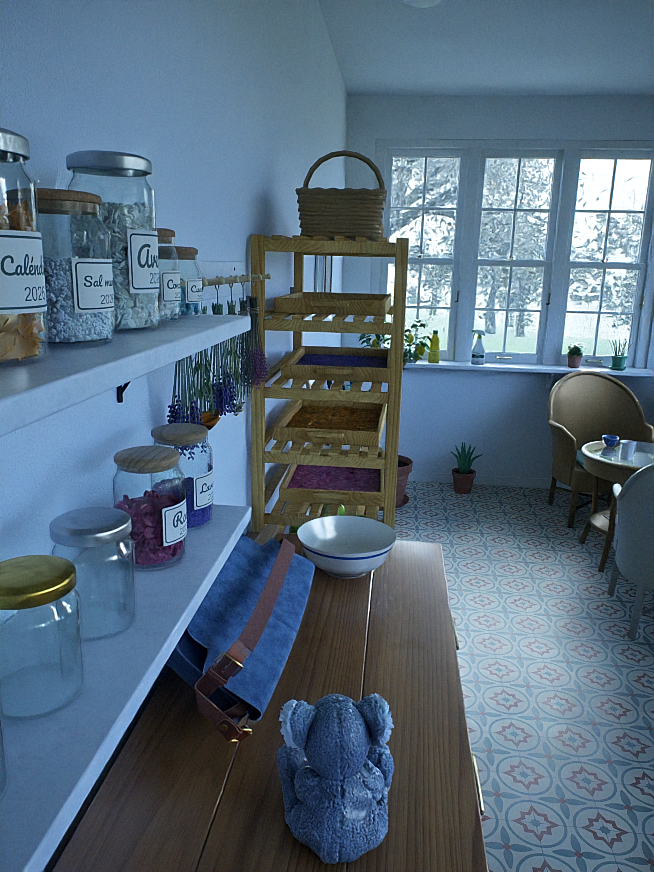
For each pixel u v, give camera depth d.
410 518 4.463
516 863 1.897
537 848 1.948
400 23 3.223
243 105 1.717
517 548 4.027
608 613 3.290
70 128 0.841
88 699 0.620
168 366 1.248
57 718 0.594
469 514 4.561
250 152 1.820
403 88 4.407
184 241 1.304
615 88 4.284
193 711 1.167
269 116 2.046
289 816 0.916
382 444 5.203
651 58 3.662
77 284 0.607
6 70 0.702
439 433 5.134
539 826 2.025
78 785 0.520
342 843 0.858
